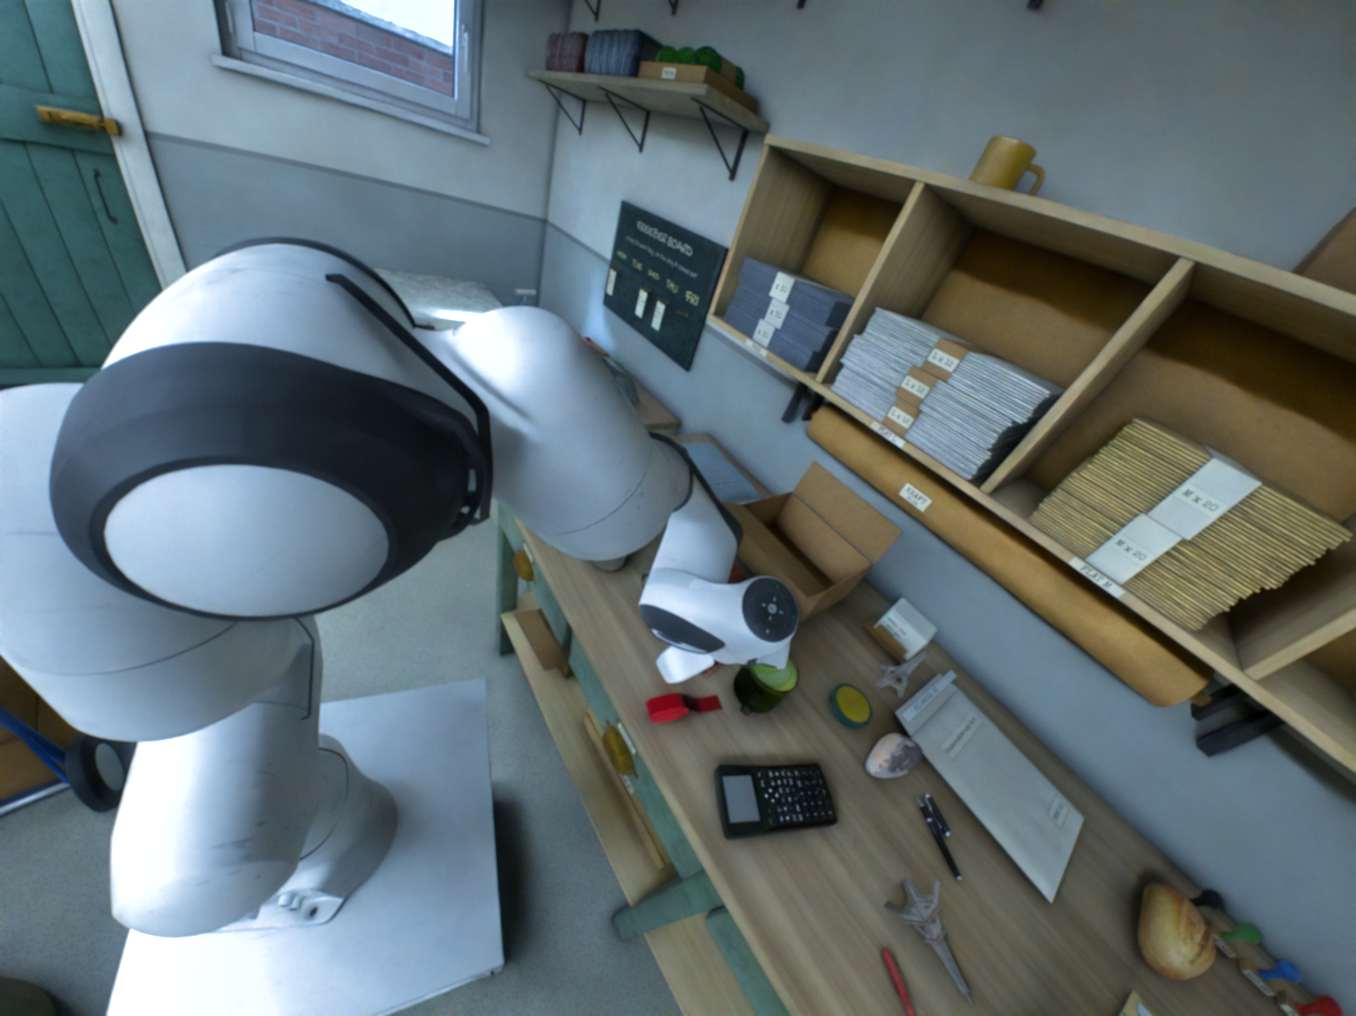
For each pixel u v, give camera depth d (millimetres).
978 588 905
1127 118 603
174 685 188
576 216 1947
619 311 1777
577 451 216
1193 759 668
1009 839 632
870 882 547
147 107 1226
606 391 226
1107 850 683
